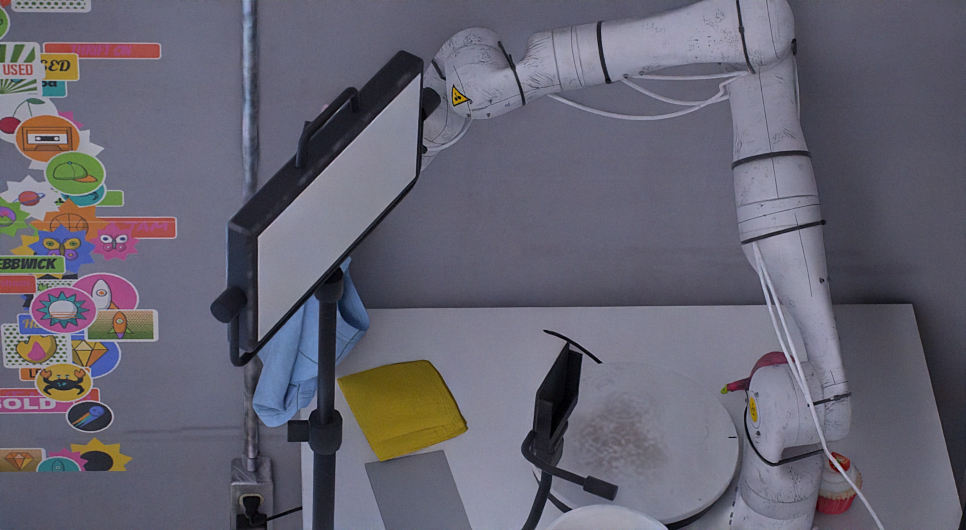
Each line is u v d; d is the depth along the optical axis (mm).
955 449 3972
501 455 3488
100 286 3636
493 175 3547
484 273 3667
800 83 3473
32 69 3375
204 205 3551
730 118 3506
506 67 3170
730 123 3512
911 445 3537
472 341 3623
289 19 3349
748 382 3538
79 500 3926
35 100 3409
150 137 3465
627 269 3679
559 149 3524
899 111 3516
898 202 3626
